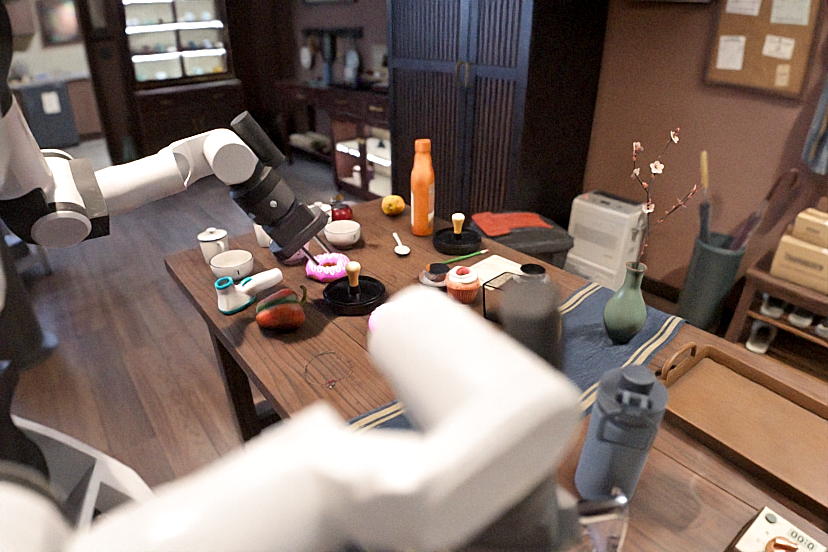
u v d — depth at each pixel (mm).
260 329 899
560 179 2432
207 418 1680
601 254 2323
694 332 898
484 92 2177
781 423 672
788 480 557
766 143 1854
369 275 1093
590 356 832
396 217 1418
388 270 1116
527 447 220
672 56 2029
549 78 2071
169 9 3933
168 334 2135
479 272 1109
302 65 4494
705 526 536
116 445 1546
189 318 2253
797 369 1741
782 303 1830
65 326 2169
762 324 1890
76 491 479
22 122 502
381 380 774
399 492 188
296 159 4863
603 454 527
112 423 1635
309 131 4676
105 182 644
